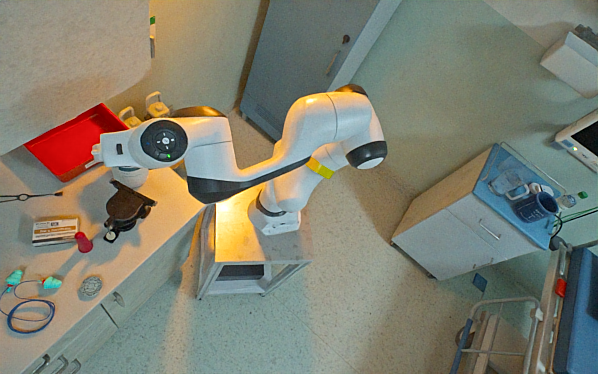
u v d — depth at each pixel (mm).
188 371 1731
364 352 2055
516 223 1731
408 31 1975
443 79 2027
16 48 576
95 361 1637
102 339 1487
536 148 1976
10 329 890
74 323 934
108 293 988
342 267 2259
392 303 2259
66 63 669
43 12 570
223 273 1749
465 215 1883
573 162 1916
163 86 1616
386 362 2071
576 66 1495
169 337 1769
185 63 1633
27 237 989
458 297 2447
